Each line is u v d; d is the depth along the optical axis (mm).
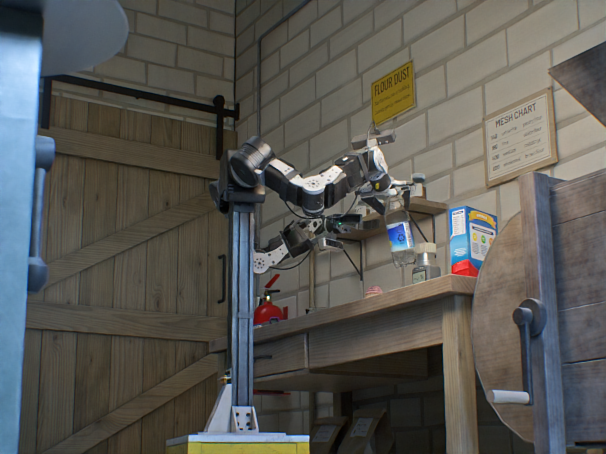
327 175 2468
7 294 799
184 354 4668
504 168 3240
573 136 3013
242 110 5088
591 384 2012
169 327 4634
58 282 4396
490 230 2719
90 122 4645
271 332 3224
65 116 4580
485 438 3197
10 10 851
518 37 3284
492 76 3385
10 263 805
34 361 4261
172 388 4579
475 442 2412
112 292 4530
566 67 2135
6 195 815
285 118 4667
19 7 854
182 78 5038
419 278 2959
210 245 4869
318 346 3031
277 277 4351
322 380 3295
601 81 2062
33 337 4281
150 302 4626
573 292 2086
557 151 3047
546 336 2084
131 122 4766
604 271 2018
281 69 4768
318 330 3042
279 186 2494
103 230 4569
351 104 4160
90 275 4487
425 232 3608
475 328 2349
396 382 3397
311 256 4249
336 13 4365
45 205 4436
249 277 2634
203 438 2343
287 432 4304
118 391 4446
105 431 4356
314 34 4518
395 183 2623
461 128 3495
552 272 2136
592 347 2022
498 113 3299
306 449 2416
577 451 2850
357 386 3534
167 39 5036
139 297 4600
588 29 3011
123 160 4681
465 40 3539
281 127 4692
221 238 4912
